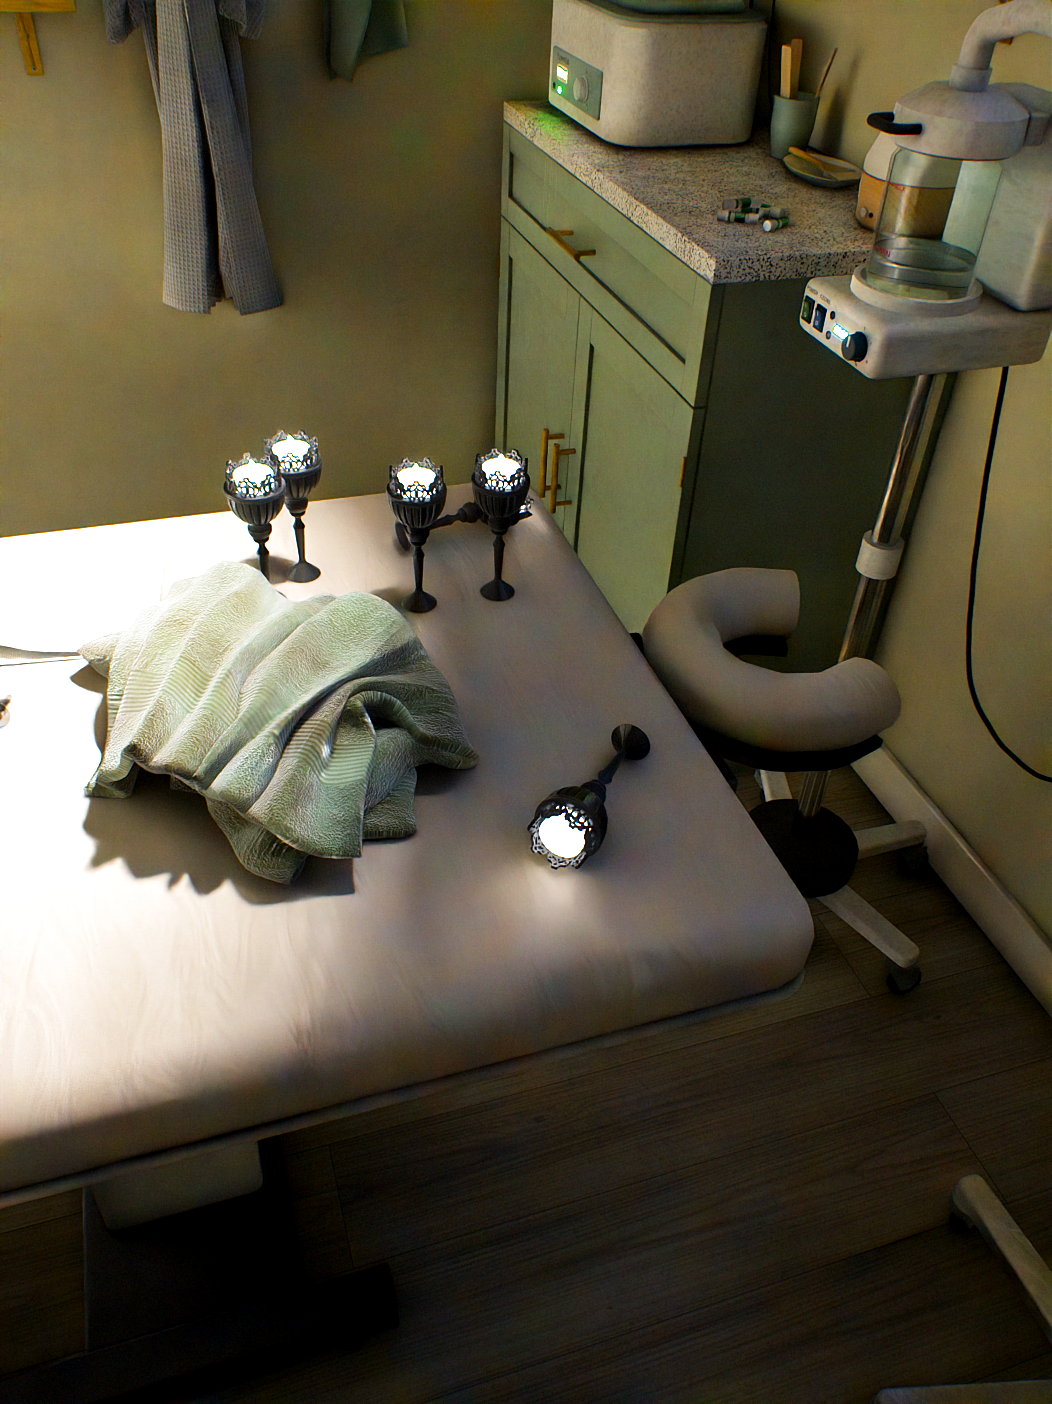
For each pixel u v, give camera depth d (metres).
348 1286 1.176
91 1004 0.724
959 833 1.715
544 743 0.941
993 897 1.641
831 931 1.668
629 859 0.843
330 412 2.251
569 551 1.190
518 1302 1.240
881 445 1.583
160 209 1.927
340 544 1.172
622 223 1.564
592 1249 1.288
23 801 0.862
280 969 0.751
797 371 1.462
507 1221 1.309
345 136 1.947
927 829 1.770
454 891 0.811
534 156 1.854
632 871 0.834
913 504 1.673
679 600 1.139
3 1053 0.693
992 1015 1.564
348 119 1.932
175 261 1.855
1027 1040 1.534
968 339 1.074
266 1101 0.718
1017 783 1.571
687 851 0.852
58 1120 0.676
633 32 1.613
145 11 1.680
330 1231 1.291
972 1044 1.526
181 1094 0.695
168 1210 1.215
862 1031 1.534
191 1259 1.196
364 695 0.851
